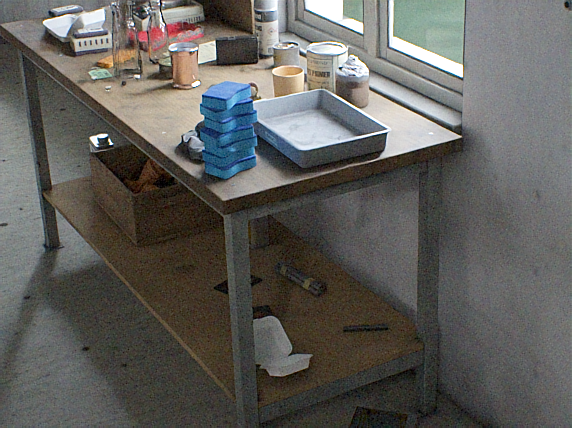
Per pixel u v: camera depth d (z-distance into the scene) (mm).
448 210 2844
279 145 2606
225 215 2486
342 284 3199
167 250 3425
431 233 2776
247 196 2414
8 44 6156
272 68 3162
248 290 2558
